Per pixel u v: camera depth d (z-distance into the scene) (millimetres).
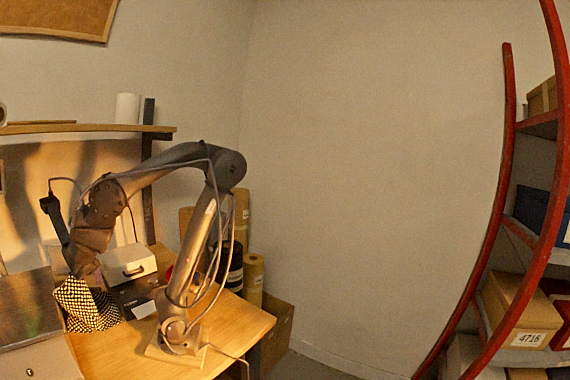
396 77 806
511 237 594
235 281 783
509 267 593
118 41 579
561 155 236
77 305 321
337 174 1000
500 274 560
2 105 206
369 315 966
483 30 550
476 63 607
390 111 842
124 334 375
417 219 826
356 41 869
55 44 370
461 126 691
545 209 342
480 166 664
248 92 1222
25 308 203
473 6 542
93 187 250
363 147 923
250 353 561
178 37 800
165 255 803
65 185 528
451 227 747
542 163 496
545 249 262
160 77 790
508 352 309
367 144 913
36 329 181
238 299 629
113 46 569
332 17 906
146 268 548
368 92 880
